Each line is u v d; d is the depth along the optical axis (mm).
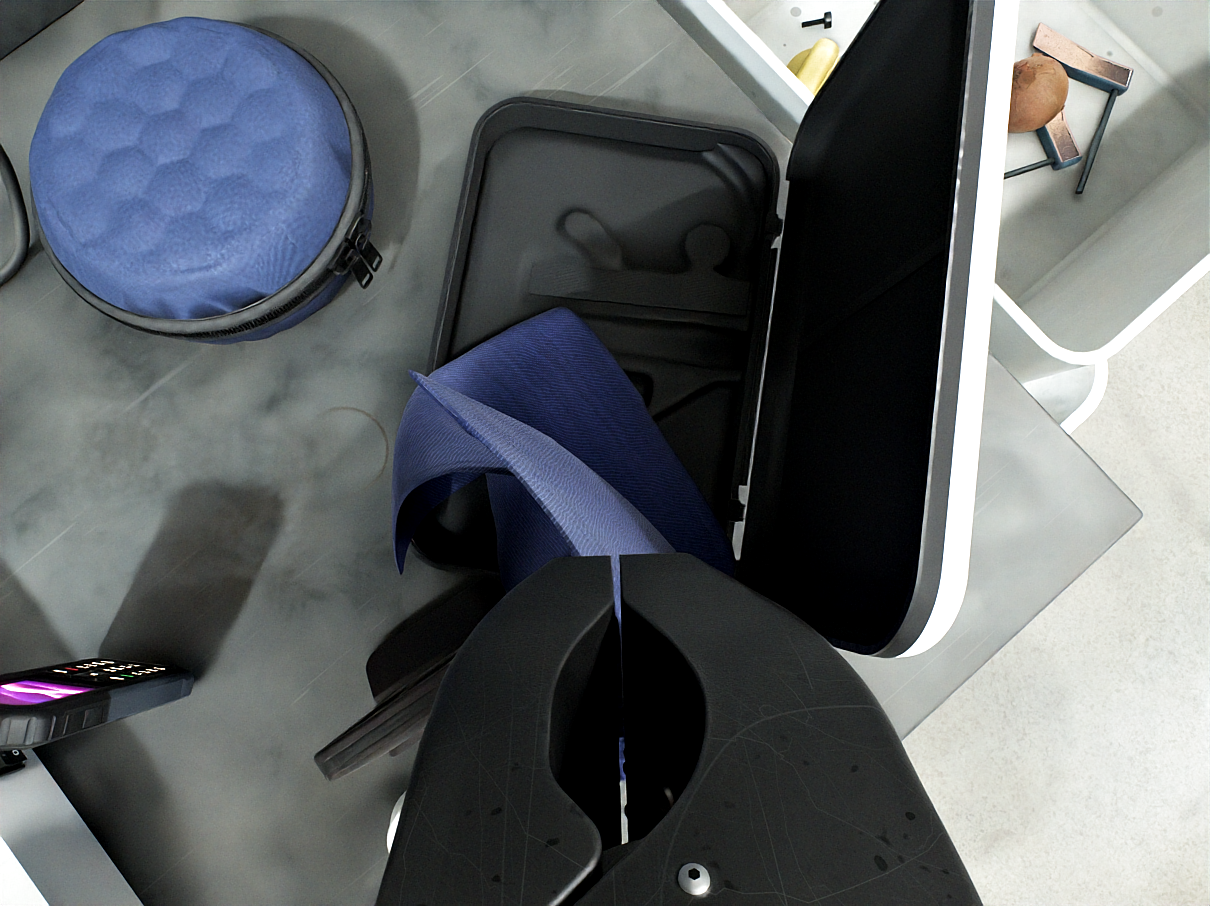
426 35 465
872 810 85
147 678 368
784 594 351
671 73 461
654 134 435
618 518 272
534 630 122
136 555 421
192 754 407
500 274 429
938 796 1257
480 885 79
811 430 353
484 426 250
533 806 88
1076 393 1102
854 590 282
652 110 458
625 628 135
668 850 82
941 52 291
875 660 412
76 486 427
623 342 424
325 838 400
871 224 329
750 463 428
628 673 138
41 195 369
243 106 373
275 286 383
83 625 416
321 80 397
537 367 397
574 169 438
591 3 468
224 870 398
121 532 423
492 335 424
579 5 468
